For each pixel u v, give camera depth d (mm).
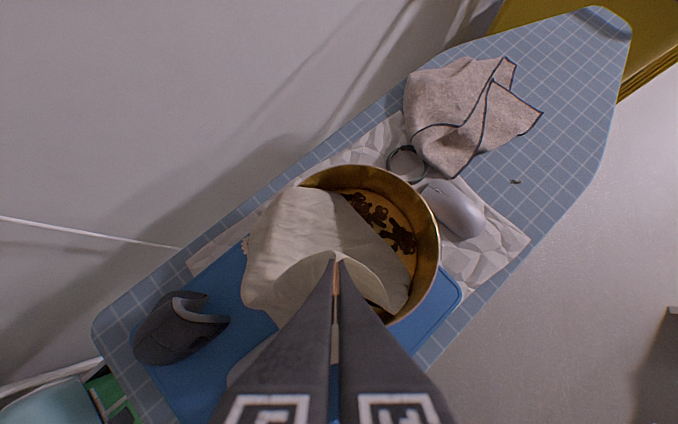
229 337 332
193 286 348
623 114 1559
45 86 302
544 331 1200
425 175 395
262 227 297
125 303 341
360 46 659
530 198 404
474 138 402
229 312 340
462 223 363
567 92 465
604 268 1293
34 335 615
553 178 416
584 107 457
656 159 1480
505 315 1213
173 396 312
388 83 934
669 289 1276
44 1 255
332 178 346
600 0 605
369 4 570
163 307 289
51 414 282
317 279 212
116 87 353
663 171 1460
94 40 302
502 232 386
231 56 435
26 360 666
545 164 422
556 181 414
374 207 385
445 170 395
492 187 407
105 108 362
